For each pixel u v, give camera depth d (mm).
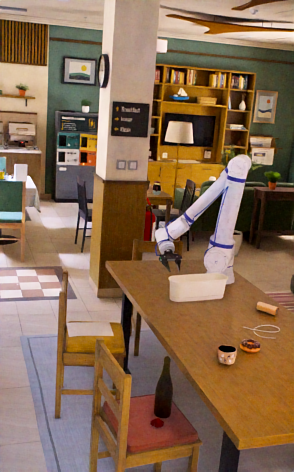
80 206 7146
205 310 3345
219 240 3588
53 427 3392
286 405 2381
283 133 10849
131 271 3942
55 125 9476
